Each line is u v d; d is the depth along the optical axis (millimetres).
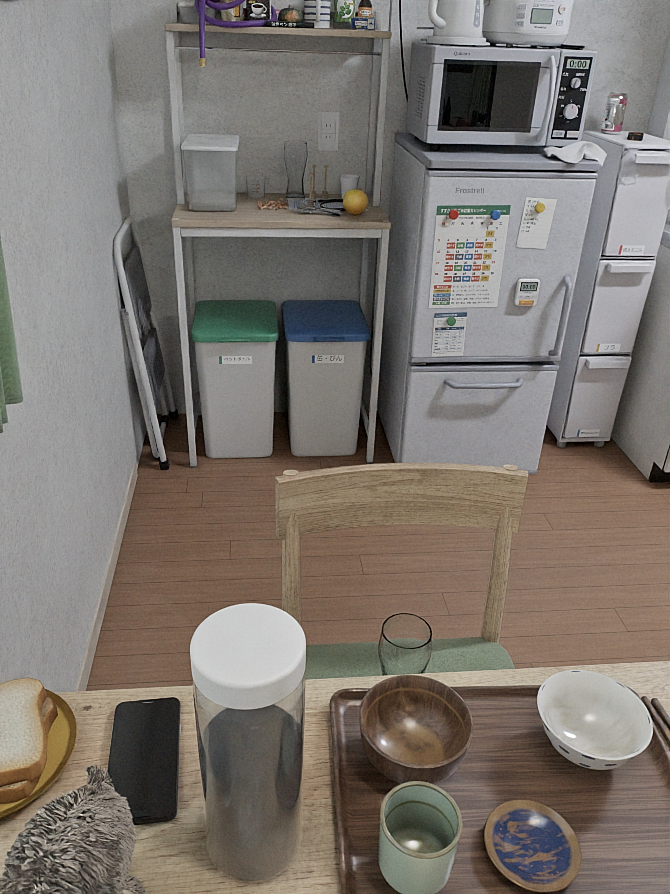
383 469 1175
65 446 1624
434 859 611
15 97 1327
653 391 2579
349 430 2650
